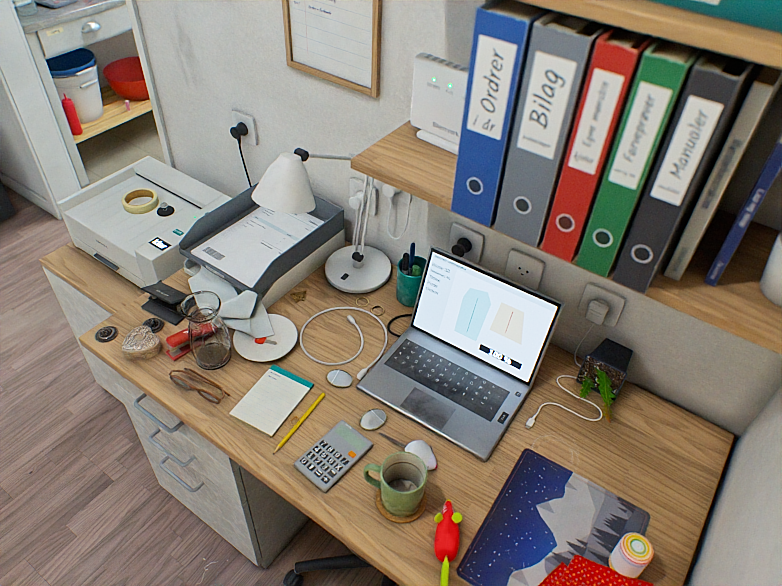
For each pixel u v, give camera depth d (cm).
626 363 126.6
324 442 118.3
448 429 121.7
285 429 121.7
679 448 121.8
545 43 74.9
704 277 89.7
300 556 176.8
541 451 120.1
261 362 133.9
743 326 82.6
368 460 117.3
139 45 172.6
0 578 169.4
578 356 140.6
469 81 84.1
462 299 132.0
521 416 126.0
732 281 89.3
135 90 317.7
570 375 134.4
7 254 267.7
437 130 113.2
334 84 138.9
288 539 178.3
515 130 84.1
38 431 203.7
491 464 117.6
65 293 176.2
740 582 78.4
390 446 119.7
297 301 147.7
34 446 199.6
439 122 111.9
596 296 126.9
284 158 112.5
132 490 189.7
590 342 136.2
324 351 136.9
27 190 291.1
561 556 105.0
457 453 119.1
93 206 170.9
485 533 107.4
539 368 135.5
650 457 120.0
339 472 113.9
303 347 136.9
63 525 180.9
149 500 187.5
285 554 177.1
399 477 113.1
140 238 161.4
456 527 103.8
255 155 171.3
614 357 127.7
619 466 118.3
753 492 94.2
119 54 339.0
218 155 182.1
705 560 101.9
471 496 112.7
